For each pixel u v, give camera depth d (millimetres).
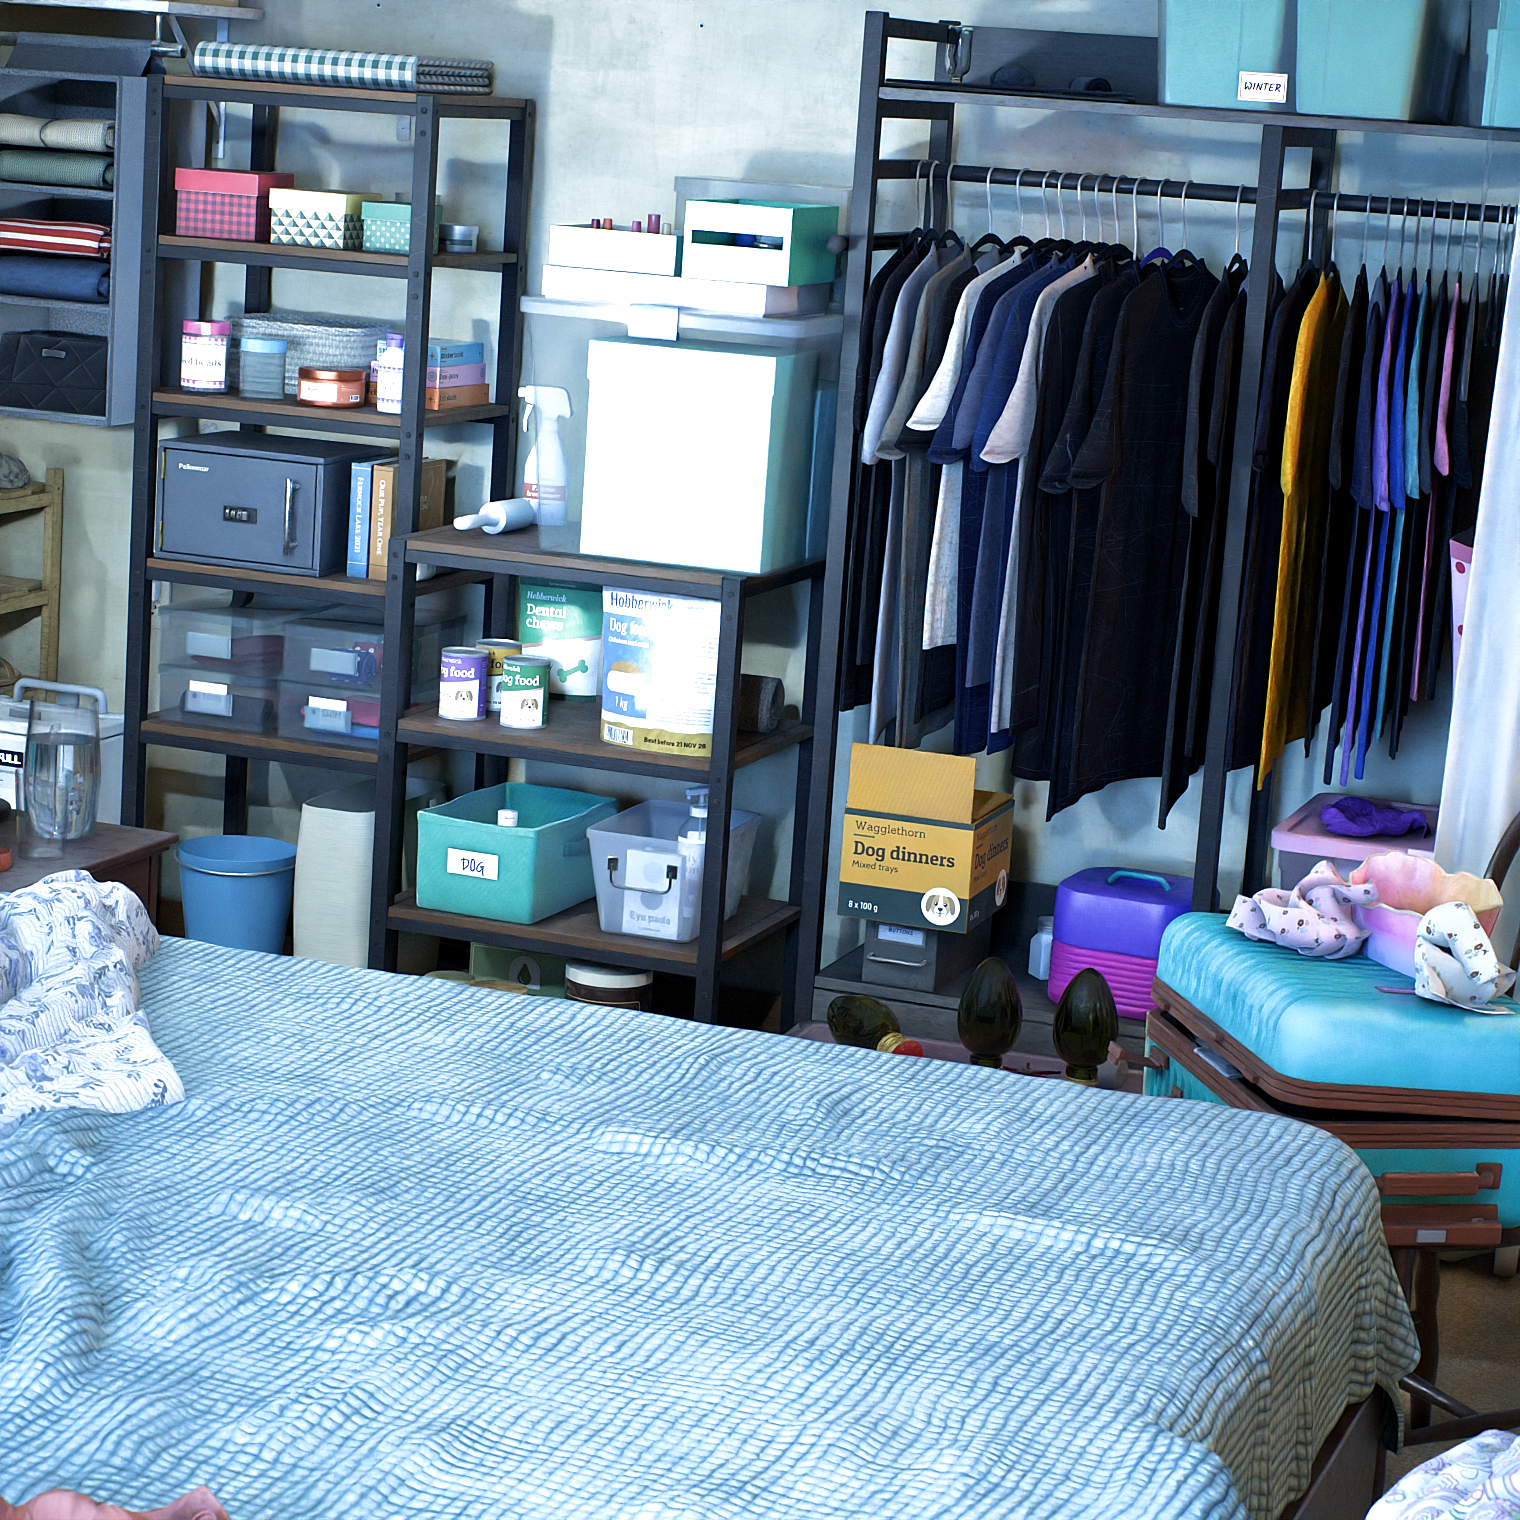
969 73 5813
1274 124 5274
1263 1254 3191
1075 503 5466
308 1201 3118
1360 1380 3462
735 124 6054
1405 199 5409
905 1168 3342
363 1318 2873
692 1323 2907
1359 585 5806
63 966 3717
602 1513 2514
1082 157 5857
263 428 6447
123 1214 3050
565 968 6050
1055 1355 2901
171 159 6142
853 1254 3109
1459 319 5608
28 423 6612
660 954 5688
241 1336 2817
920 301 5498
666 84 6086
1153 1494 2592
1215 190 5507
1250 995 4095
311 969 3949
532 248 6215
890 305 5519
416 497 5890
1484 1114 4014
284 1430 2603
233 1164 3245
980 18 5881
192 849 6313
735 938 5792
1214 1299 3060
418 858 5838
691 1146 3341
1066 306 5428
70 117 6325
